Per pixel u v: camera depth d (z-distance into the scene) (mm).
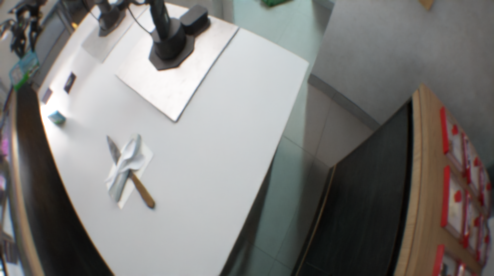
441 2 322
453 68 445
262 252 1046
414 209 295
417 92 405
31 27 191
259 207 1137
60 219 479
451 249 187
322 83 1345
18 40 176
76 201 454
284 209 1130
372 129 1298
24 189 308
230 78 599
